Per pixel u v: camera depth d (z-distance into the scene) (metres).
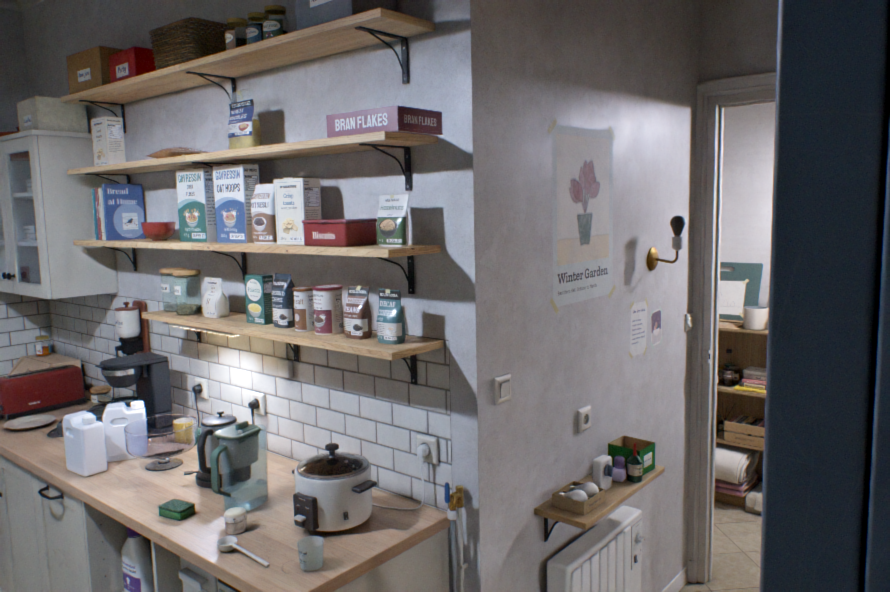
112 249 3.350
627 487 2.447
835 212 0.127
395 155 2.128
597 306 2.547
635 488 2.442
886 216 0.121
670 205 2.990
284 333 2.254
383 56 2.116
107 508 2.257
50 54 3.590
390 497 2.260
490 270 2.036
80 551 2.491
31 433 3.013
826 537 0.134
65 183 3.171
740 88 3.020
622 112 2.603
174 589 2.178
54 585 2.715
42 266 3.143
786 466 0.138
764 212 4.252
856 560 0.132
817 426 0.133
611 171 2.563
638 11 2.652
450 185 2.003
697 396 3.293
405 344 2.027
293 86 2.397
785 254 0.134
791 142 0.131
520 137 2.110
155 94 2.918
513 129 2.080
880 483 0.126
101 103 3.093
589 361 2.526
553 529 2.403
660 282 2.960
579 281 2.433
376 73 2.142
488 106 1.981
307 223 2.137
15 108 3.765
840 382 0.130
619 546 2.524
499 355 2.096
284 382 2.608
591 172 2.451
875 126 0.122
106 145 2.990
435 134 1.976
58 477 2.500
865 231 0.125
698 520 3.367
